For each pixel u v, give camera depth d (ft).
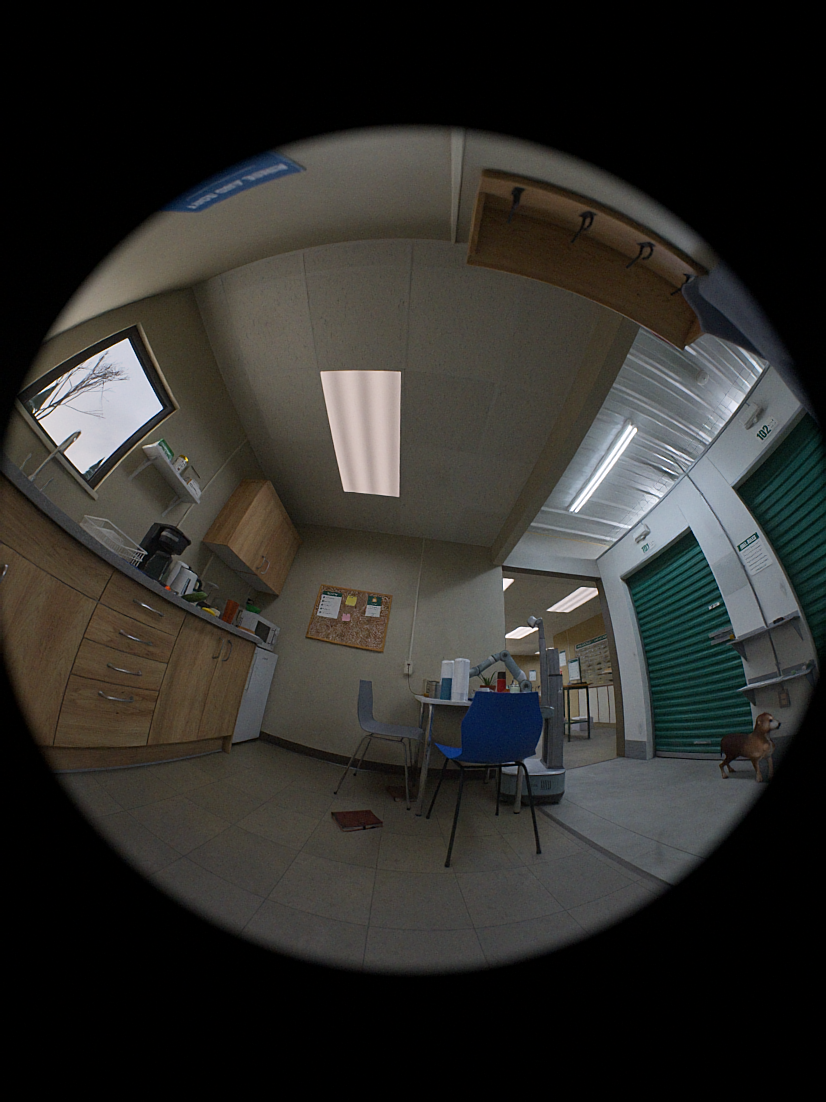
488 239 1.093
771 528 2.129
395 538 9.155
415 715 5.906
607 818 2.009
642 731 4.570
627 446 5.480
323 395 4.800
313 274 2.558
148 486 3.102
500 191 0.565
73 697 0.881
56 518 0.862
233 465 5.573
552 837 1.941
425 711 5.979
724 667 2.918
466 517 7.949
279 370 4.234
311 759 4.904
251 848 1.251
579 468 6.632
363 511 8.335
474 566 8.661
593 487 6.793
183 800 1.461
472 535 8.735
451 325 3.357
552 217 0.717
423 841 2.161
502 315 3.034
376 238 2.050
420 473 6.625
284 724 5.413
